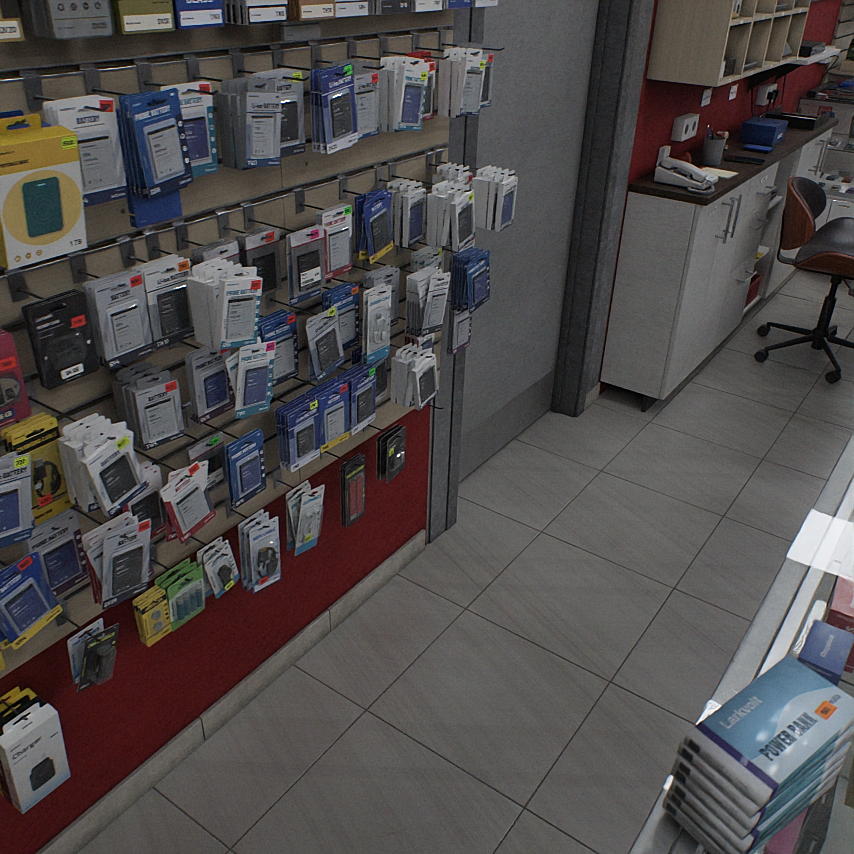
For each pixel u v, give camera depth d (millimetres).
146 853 1747
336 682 2156
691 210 2991
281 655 2141
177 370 1537
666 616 2403
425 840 1789
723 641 2324
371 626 2333
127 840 1771
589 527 2756
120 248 1356
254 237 1457
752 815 696
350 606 2353
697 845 766
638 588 2503
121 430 1231
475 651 2263
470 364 2725
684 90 3249
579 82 2730
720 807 723
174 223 1435
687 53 2799
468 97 1764
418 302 1811
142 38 1272
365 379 1785
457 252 1960
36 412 1324
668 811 783
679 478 3023
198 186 1445
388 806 1855
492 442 3054
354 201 1696
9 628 1233
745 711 755
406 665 2212
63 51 1179
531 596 2459
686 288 3138
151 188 1198
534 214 2763
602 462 3100
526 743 2010
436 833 1803
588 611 2411
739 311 3975
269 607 2051
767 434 3315
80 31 1089
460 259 1912
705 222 3071
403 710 2085
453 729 2039
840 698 771
